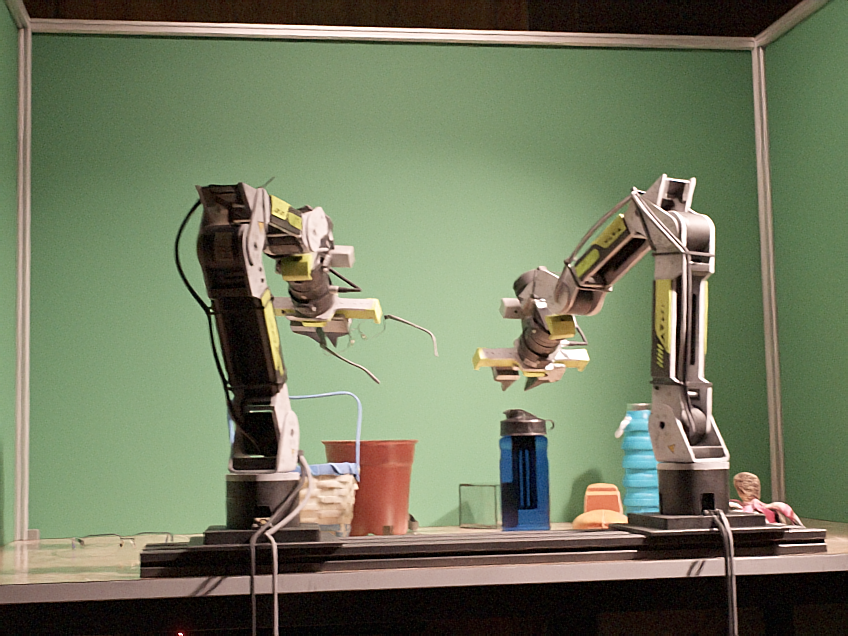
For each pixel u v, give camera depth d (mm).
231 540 1616
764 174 2576
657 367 1803
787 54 2500
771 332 2546
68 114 2402
